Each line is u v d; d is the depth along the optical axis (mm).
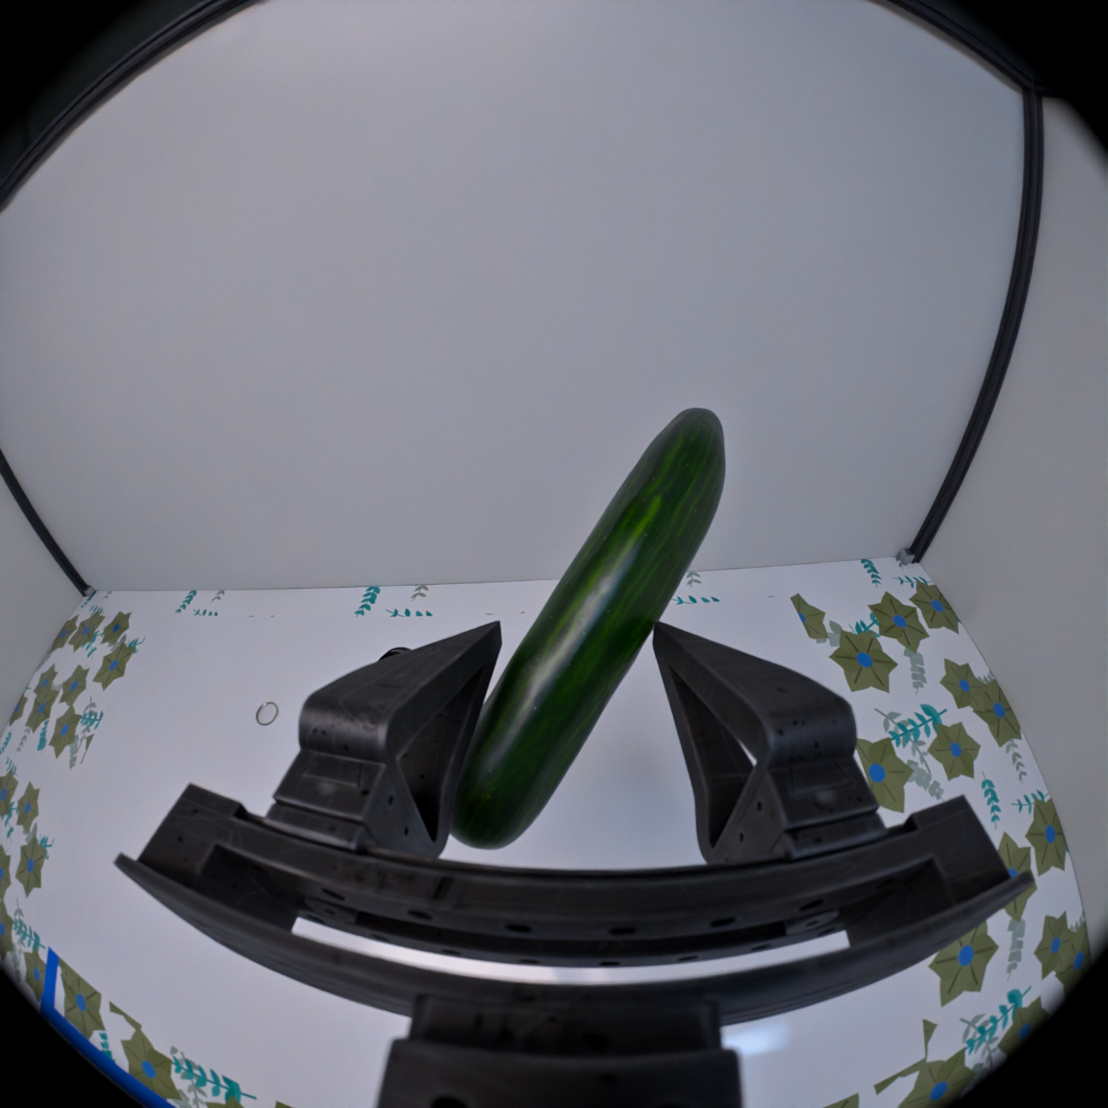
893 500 471
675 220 283
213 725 398
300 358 356
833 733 62
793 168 238
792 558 541
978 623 397
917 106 158
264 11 115
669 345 359
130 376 336
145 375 339
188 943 204
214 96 164
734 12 143
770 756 62
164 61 113
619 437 425
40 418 339
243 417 391
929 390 363
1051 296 204
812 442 421
